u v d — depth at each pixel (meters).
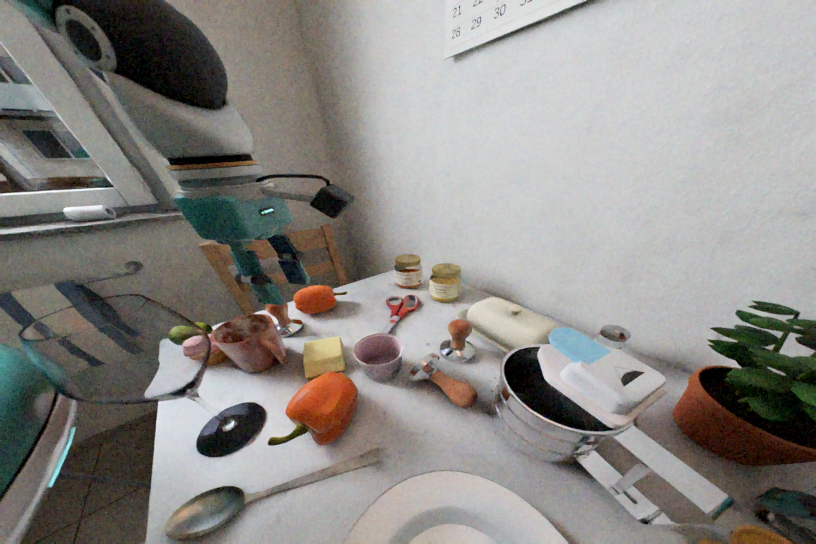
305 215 0.947
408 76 0.502
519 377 0.342
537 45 0.331
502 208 0.479
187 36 0.141
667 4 0.244
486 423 0.305
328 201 0.192
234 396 0.353
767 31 0.214
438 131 0.508
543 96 0.351
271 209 0.224
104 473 0.818
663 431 0.289
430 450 0.278
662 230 0.322
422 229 0.692
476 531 0.213
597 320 0.439
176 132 0.156
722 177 0.267
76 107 0.596
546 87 0.344
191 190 0.184
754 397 0.211
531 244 0.467
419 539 0.210
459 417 0.313
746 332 0.232
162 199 0.777
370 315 0.529
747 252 0.277
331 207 0.196
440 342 0.443
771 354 0.198
